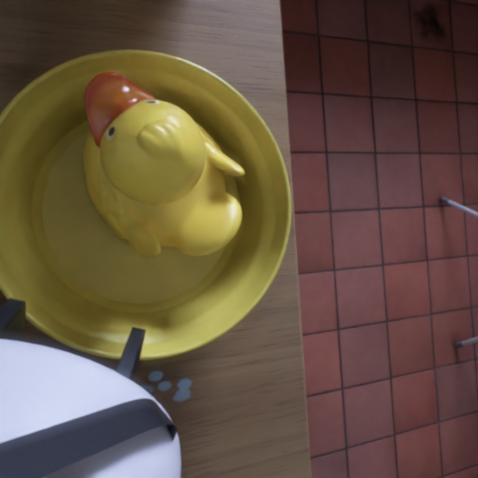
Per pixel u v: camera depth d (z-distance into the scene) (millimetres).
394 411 1354
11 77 202
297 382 248
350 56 1348
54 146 196
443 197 1436
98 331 175
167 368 222
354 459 1294
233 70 242
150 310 208
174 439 86
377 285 1350
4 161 164
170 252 216
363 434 1309
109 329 179
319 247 1281
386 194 1376
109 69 178
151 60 179
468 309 1481
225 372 233
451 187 1475
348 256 1316
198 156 149
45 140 185
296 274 251
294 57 1277
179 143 138
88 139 179
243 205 223
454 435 1436
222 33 240
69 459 59
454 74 1503
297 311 250
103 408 75
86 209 203
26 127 168
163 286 214
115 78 147
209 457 228
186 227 182
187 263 219
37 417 67
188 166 145
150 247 171
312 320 1262
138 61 178
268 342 243
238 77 243
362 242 1336
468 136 1513
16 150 168
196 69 183
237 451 234
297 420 247
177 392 222
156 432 80
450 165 1477
